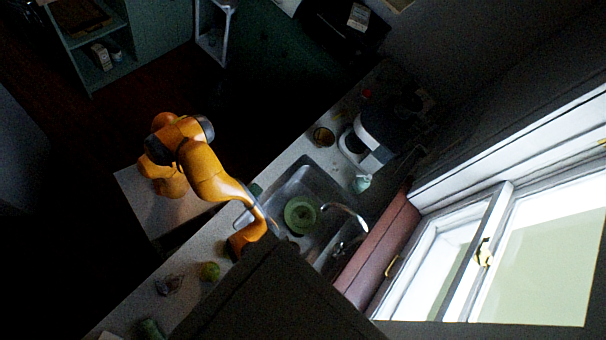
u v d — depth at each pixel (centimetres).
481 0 163.4
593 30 114.5
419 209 147.1
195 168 90.2
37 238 193.1
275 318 31.4
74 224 201.7
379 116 154.1
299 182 177.8
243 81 272.1
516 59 170.2
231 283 31.7
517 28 161.3
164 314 119.5
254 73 254.8
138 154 231.6
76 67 205.3
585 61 99.4
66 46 189.5
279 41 214.0
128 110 242.7
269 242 34.5
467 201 120.0
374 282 127.0
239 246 96.4
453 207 126.6
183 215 152.8
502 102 139.2
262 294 32.0
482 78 187.7
